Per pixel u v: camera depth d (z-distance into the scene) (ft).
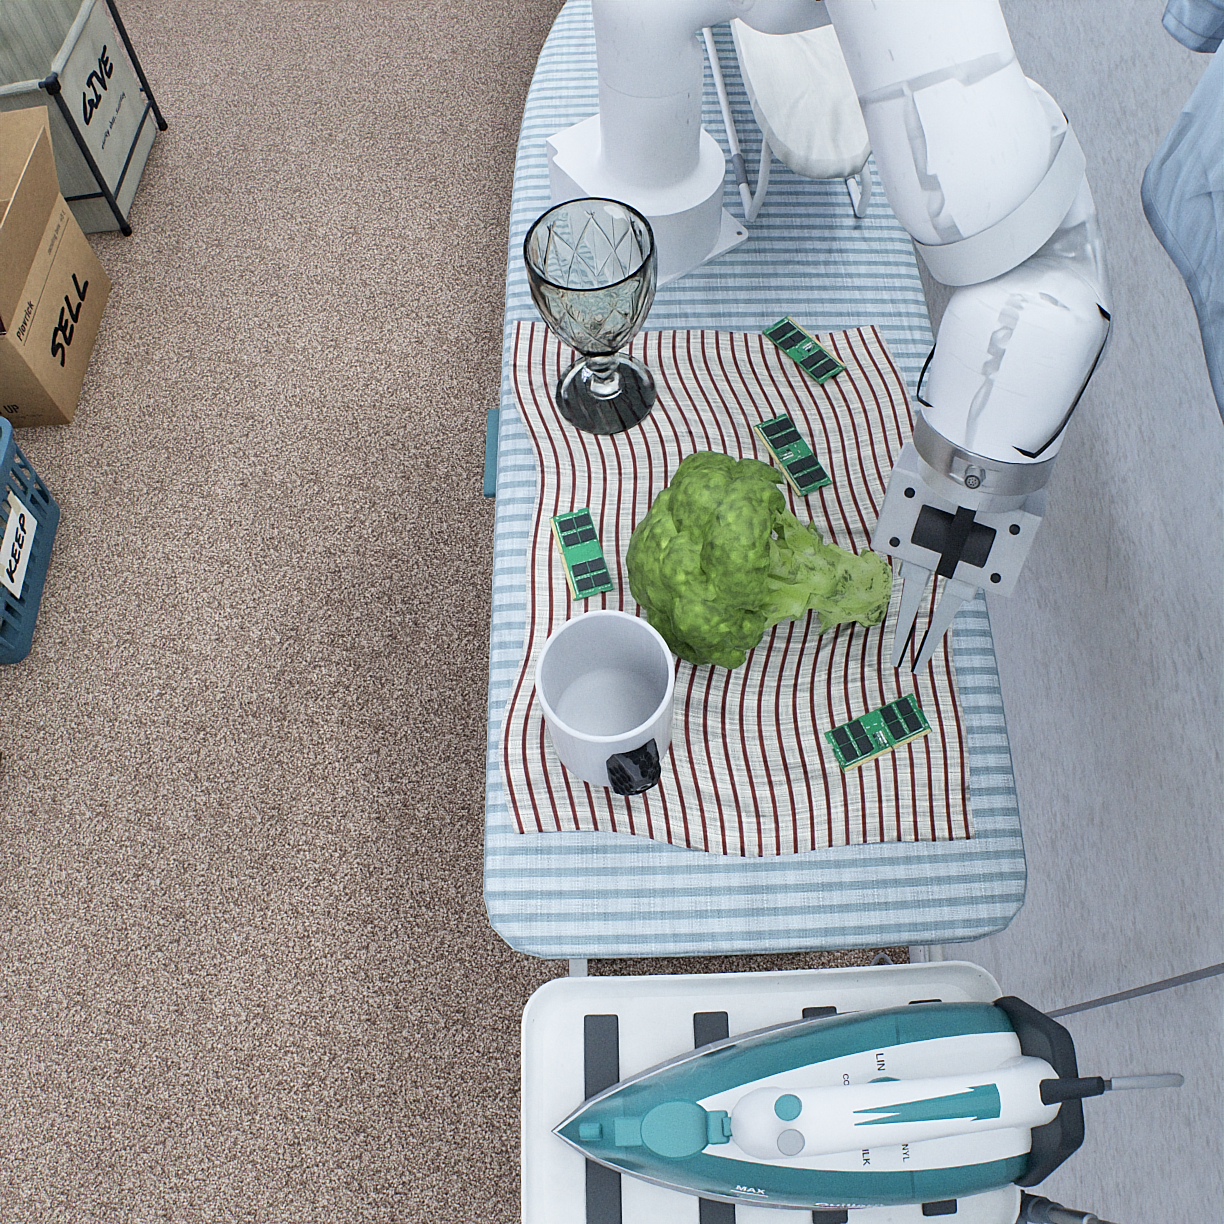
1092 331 1.585
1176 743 2.416
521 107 7.389
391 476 6.048
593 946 2.154
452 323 6.515
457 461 6.079
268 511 5.973
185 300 6.692
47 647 5.641
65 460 6.179
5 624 5.687
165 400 6.341
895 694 2.361
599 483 2.610
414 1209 4.419
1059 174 1.543
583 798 2.278
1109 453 2.761
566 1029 2.154
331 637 5.630
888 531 1.946
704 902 2.182
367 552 5.842
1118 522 2.725
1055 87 2.895
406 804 5.236
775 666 2.398
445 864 5.106
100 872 5.096
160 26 8.109
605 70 2.394
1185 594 2.365
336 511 5.959
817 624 2.439
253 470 6.095
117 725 5.437
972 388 1.642
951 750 2.301
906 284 2.872
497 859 2.233
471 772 5.301
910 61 1.434
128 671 5.569
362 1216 4.404
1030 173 1.491
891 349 2.775
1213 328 1.595
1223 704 2.193
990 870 2.190
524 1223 1.943
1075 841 3.036
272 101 7.550
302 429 6.207
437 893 5.046
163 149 7.378
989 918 2.151
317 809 5.231
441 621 5.655
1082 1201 2.818
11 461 5.378
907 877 2.191
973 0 1.394
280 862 5.118
